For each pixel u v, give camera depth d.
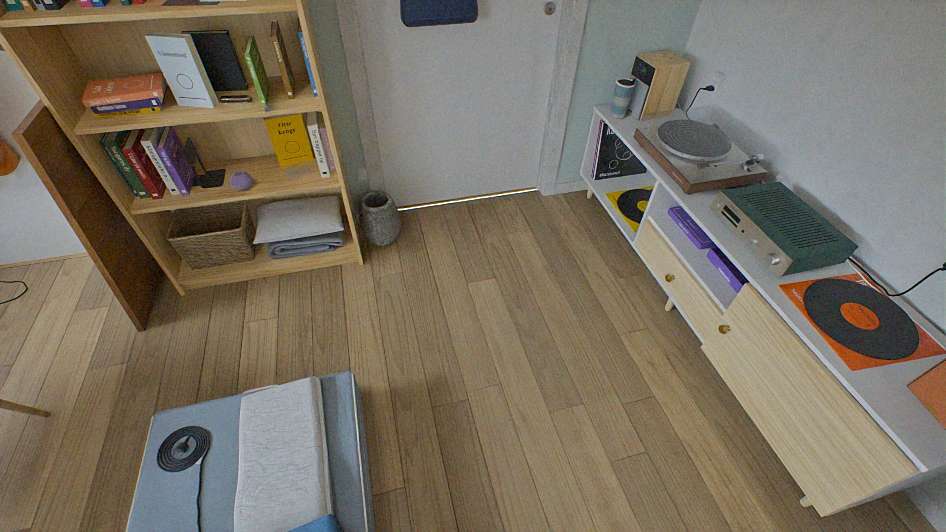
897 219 1.396
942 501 1.414
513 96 2.168
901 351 1.252
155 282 2.018
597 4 1.884
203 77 1.487
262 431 1.382
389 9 1.760
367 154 2.083
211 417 1.439
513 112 2.231
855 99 1.452
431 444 1.579
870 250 1.490
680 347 1.887
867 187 1.464
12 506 1.410
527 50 2.025
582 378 1.774
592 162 2.449
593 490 1.490
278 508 1.223
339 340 1.864
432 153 2.275
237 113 1.529
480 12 1.857
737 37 1.846
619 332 1.931
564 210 2.486
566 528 1.410
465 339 1.885
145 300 1.900
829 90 1.526
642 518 1.436
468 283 2.099
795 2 1.586
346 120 1.953
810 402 1.296
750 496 1.491
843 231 1.565
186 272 1.980
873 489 1.159
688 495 1.487
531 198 2.551
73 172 1.464
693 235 1.833
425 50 1.907
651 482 1.512
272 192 1.772
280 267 2.039
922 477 1.224
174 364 1.766
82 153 1.472
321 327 1.906
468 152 2.328
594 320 1.972
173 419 1.431
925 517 1.461
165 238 1.911
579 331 1.929
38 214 1.966
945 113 1.236
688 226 1.871
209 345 1.830
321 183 1.818
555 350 1.860
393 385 1.731
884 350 1.254
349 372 1.568
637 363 1.828
